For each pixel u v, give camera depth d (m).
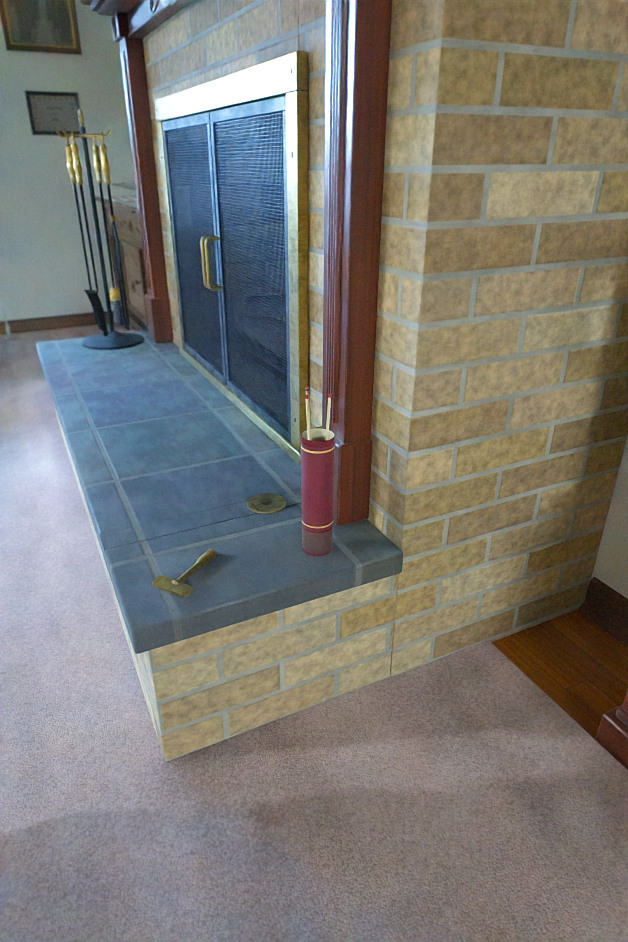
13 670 1.210
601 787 0.979
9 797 0.968
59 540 1.625
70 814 0.942
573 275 0.971
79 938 0.792
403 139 0.830
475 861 0.876
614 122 0.885
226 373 1.695
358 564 1.011
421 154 0.803
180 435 1.488
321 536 1.012
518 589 1.254
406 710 1.118
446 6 0.716
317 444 0.937
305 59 1.008
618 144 0.904
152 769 1.011
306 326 1.206
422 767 1.012
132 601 0.927
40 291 3.583
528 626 1.325
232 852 0.889
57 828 0.923
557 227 0.918
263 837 0.909
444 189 0.812
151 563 1.015
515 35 0.767
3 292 3.504
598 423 1.147
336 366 1.009
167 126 1.738
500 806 0.951
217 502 1.195
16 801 0.962
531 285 0.942
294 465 1.339
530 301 0.954
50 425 2.335
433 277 0.860
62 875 0.862
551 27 0.783
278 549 1.049
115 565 1.010
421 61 0.768
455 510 1.075
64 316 3.686
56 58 3.175
